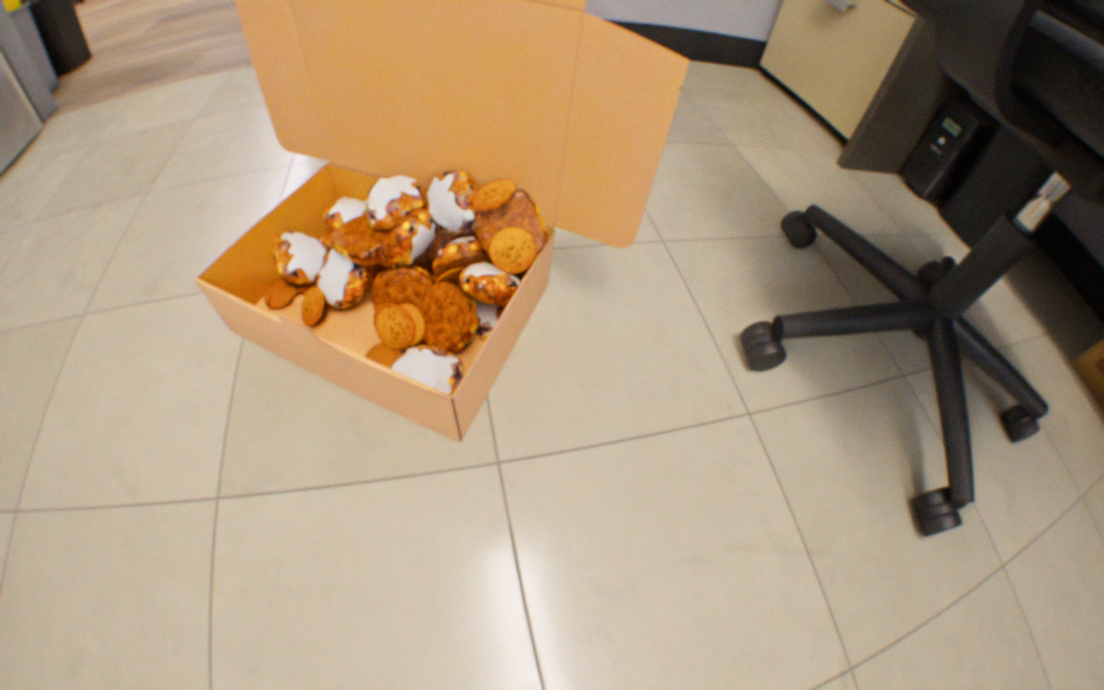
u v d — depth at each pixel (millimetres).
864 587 393
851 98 912
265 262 518
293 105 492
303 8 380
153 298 516
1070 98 182
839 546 419
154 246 573
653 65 328
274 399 456
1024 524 439
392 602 358
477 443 456
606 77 351
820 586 394
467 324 476
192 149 734
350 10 370
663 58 321
